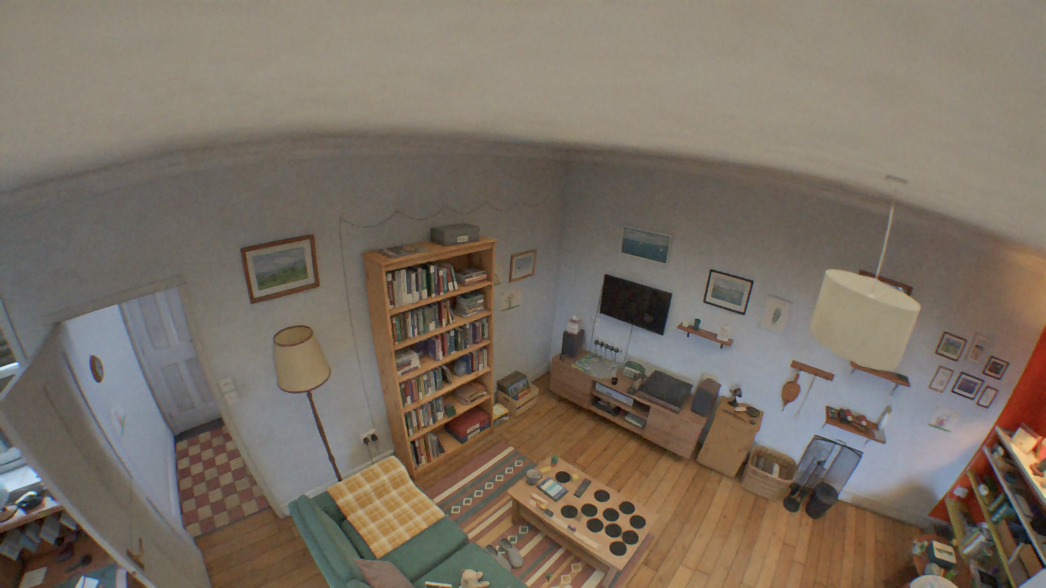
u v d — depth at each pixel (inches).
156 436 74.39
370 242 86.88
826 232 82.86
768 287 99.41
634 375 131.87
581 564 80.08
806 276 90.03
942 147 10.98
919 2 3.16
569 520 78.94
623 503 83.89
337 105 29.49
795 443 99.73
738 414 105.64
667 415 114.80
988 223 25.38
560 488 88.52
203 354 57.74
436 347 100.16
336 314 84.36
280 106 25.41
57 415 21.25
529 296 146.46
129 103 10.72
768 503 93.79
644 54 14.38
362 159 78.28
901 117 10.54
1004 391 41.12
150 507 42.19
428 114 40.98
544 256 146.75
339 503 69.90
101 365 47.53
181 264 50.94
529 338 154.95
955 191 19.04
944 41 3.72
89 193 30.26
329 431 89.58
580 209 141.70
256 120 30.38
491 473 111.78
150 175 40.41
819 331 36.63
